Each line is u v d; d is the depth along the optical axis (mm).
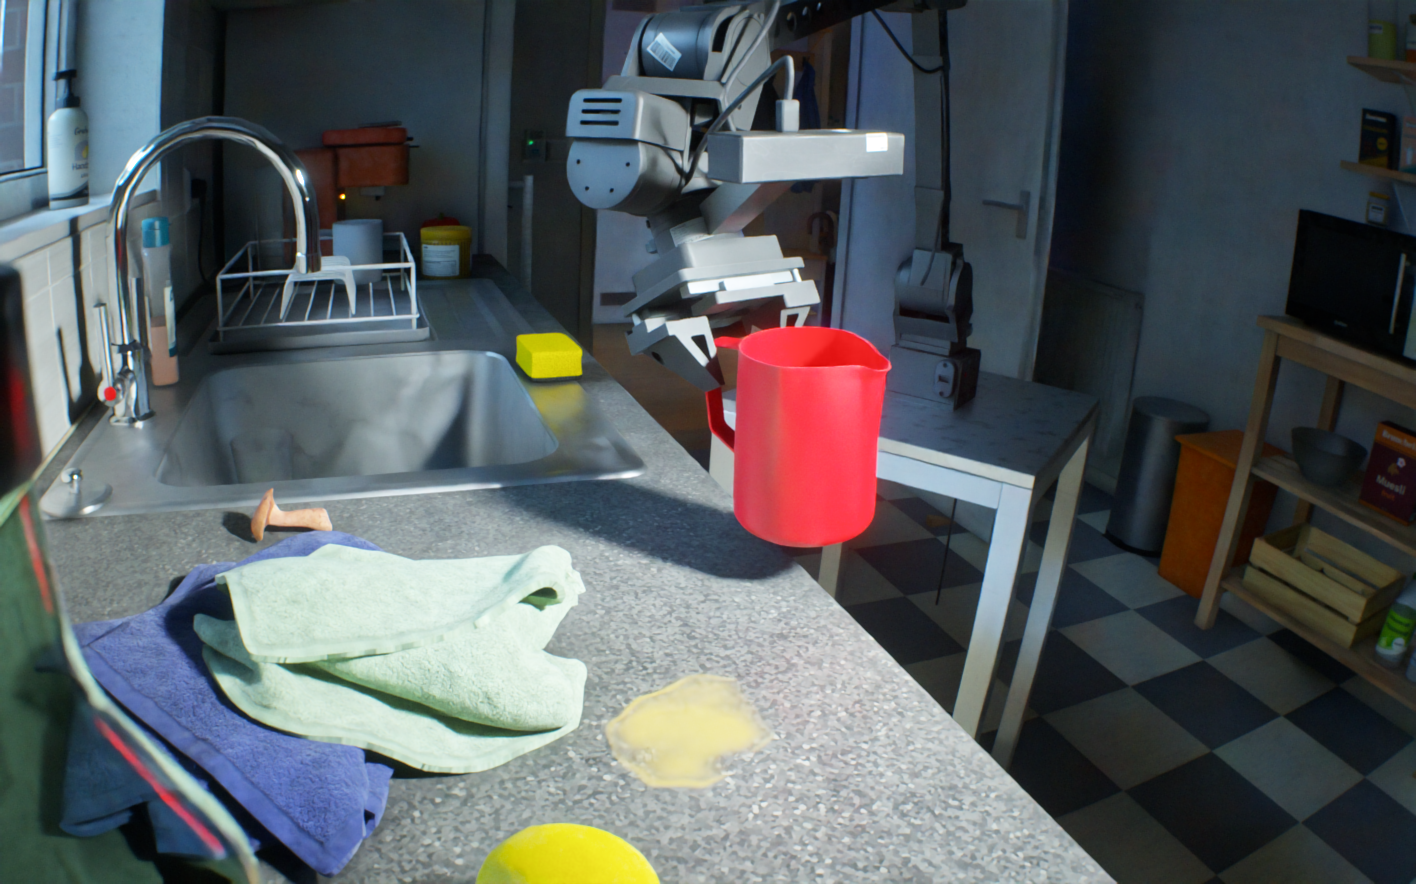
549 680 422
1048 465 965
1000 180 2537
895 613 2359
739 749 426
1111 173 3052
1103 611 2375
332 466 1088
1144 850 1469
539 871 269
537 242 3011
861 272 3308
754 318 611
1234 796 1587
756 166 458
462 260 1596
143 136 1153
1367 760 1633
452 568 470
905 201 3001
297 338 1100
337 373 1060
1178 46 2619
